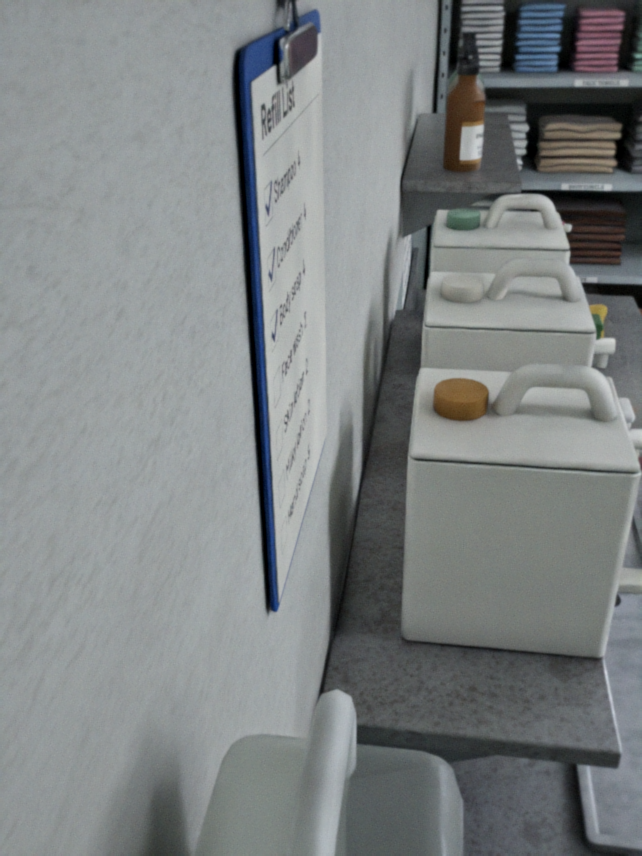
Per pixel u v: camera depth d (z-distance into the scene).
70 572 0.234
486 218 1.325
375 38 0.981
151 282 0.285
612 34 3.254
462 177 1.604
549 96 3.672
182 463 0.332
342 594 0.935
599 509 0.757
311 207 0.560
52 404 0.217
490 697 0.805
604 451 0.755
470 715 0.787
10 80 0.188
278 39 0.434
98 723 0.262
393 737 0.782
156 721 0.319
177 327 0.315
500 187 1.575
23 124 0.195
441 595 0.832
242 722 0.474
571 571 0.795
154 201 0.283
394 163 1.425
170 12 0.288
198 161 0.329
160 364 0.299
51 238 0.211
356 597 0.929
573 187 3.408
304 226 0.537
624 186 3.382
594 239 3.630
